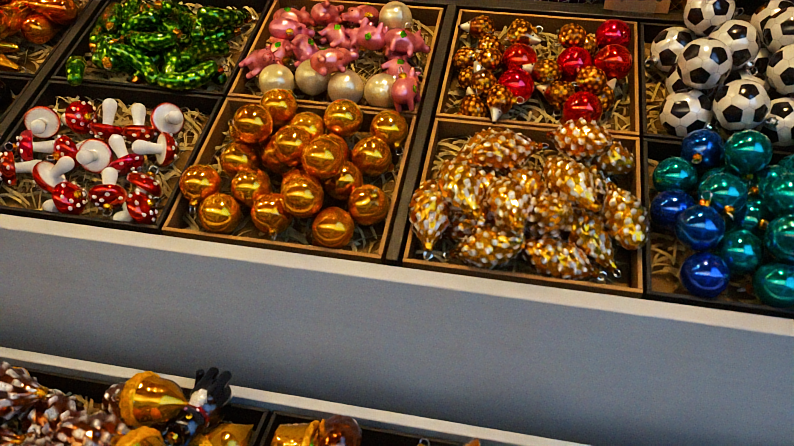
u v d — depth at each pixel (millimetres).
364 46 539
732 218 397
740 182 404
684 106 461
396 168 486
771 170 421
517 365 423
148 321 469
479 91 496
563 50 514
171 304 454
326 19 554
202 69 524
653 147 474
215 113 511
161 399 398
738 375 393
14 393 411
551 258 405
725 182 403
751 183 428
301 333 445
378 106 505
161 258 432
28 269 463
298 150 442
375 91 498
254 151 471
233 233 458
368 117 504
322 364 458
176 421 405
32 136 529
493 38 534
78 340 496
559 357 412
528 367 422
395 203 451
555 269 406
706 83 453
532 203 410
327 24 563
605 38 525
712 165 444
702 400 409
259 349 463
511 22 567
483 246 406
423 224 418
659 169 442
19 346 515
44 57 585
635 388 414
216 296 441
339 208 433
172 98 529
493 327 409
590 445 426
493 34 570
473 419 460
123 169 476
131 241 433
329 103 510
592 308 386
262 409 451
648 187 446
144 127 494
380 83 498
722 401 406
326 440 397
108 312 472
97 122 521
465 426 437
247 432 426
